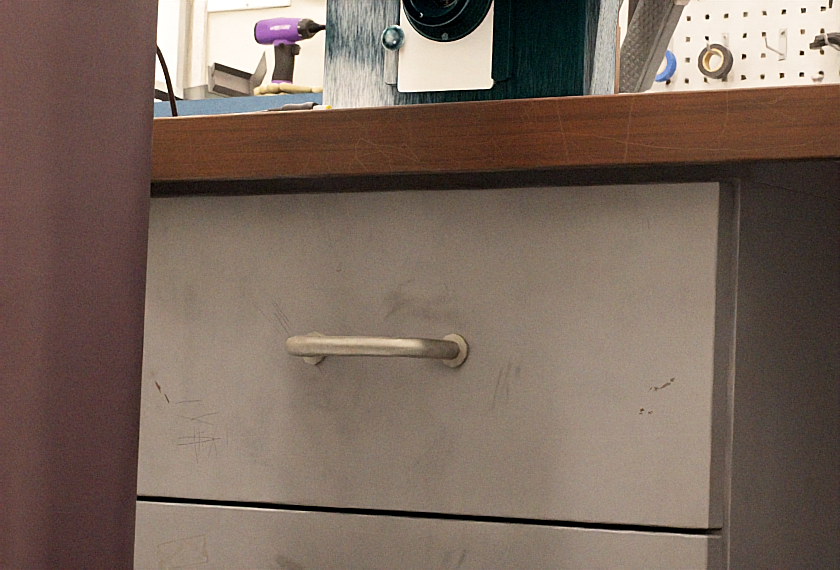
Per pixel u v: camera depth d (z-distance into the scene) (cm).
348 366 141.6
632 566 130.5
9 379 114.8
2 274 115.2
